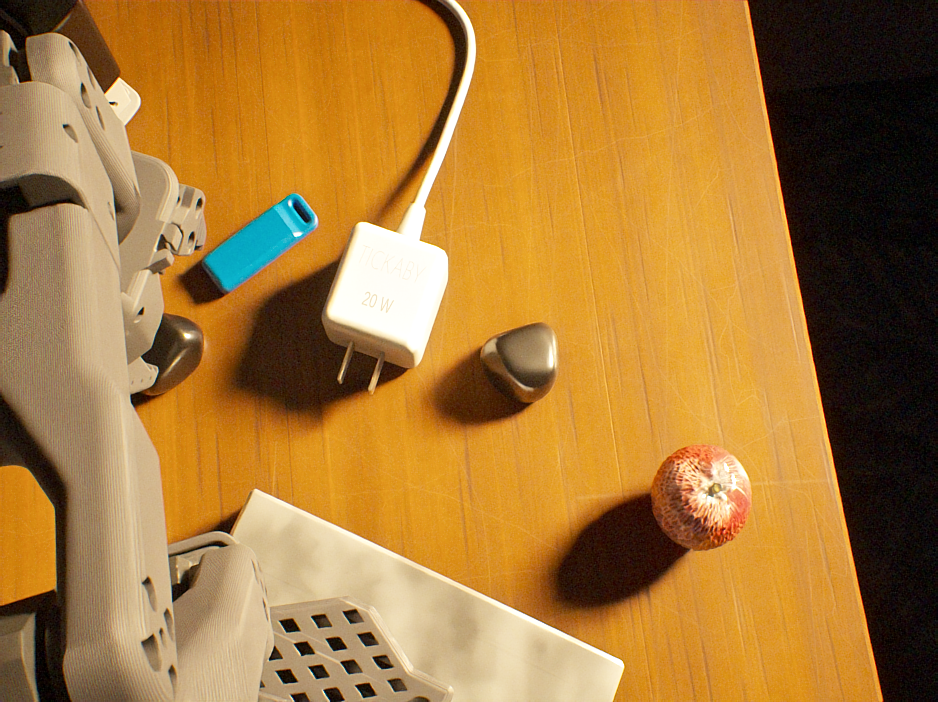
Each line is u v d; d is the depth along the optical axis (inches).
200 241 16.35
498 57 19.52
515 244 18.67
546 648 16.34
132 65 19.22
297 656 15.53
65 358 8.14
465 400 17.97
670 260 18.69
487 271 18.53
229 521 17.36
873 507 53.91
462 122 19.19
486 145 19.10
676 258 18.71
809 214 57.59
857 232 57.43
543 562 17.36
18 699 6.72
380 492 17.55
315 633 15.61
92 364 8.16
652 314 18.44
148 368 15.56
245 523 16.64
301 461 17.63
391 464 17.66
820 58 56.46
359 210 18.72
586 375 18.14
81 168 9.30
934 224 57.67
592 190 18.96
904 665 52.13
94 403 7.87
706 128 19.32
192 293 18.25
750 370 18.26
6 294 8.58
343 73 19.34
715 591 17.35
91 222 9.21
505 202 18.85
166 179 13.06
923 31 55.27
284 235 18.23
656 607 17.26
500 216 18.79
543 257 18.63
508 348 17.45
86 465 7.56
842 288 56.64
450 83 19.37
